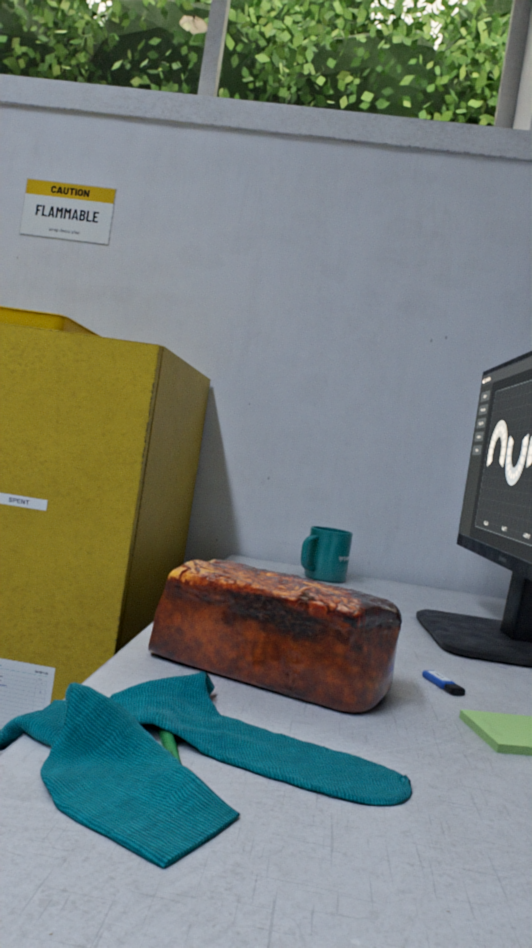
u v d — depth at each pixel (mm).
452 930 343
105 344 1076
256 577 682
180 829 390
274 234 1506
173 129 1524
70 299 1545
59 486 1083
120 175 1534
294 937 321
